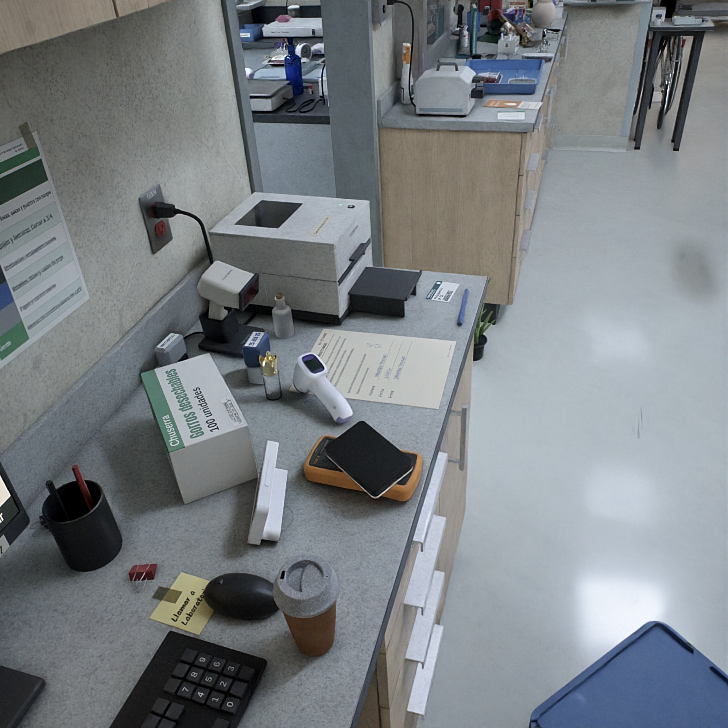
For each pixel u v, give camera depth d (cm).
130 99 118.2
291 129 278.3
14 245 97.1
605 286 324.8
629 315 302.7
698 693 132.4
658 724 128.1
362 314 144.6
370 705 113.0
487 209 272.4
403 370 127.0
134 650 83.1
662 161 455.2
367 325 140.8
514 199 266.8
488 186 266.8
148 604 88.4
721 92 580.0
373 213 276.7
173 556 94.6
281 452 110.7
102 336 118.9
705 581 189.2
